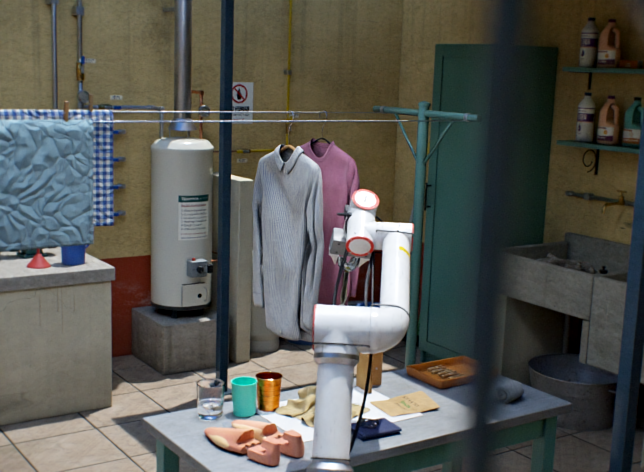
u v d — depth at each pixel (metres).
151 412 4.986
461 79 5.497
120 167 5.690
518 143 0.281
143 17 5.608
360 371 3.024
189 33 5.468
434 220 5.787
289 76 6.176
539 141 5.570
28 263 4.841
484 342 0.290
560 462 4.532
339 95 6.477
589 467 4.486
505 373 5.253
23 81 5.285
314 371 5.746
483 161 0.282
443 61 5.612
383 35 6.595
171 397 5.217
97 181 3.251
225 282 5.194
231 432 2.523
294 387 5.448
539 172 5.614
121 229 5.762
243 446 2.479
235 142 6.094
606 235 5.343
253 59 6.063
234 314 5.812
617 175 5.249
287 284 3.749
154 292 5.665
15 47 5.230
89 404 4.968
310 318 3.589
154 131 5.771
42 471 4.228
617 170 5.247
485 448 0.296
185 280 5.590
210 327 5.683
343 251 2.889
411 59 6.616
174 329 5.550
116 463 4.340
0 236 2.600
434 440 2.660
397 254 2.594
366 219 2.716
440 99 5.653
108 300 4.927
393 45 6.658
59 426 4.752
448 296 5.734
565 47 5.483
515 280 5.004
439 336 5.830
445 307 5.764
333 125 6.493
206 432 2.587
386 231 2.677
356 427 2.405
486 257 0.285
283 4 6.115
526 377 5.355
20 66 5.262
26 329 4.710
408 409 2.854
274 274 3.815
